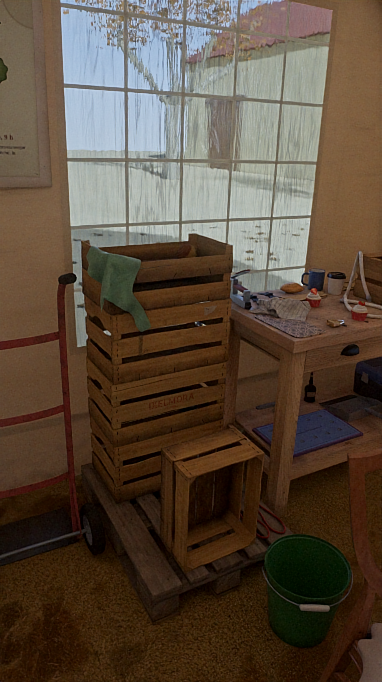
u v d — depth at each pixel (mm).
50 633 1669
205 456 1713
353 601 1827
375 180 2744
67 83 1863
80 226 2071
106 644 1640
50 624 1700
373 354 2188
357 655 1217
